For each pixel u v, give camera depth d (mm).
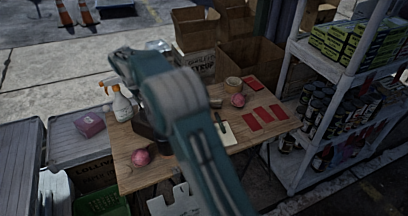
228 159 362
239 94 1118
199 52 2391
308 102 1359
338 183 1702
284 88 1648
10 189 1033
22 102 2250
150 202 866
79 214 1306
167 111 334
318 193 1640
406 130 2120
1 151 1179
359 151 1705
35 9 3997
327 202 1592
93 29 3483
